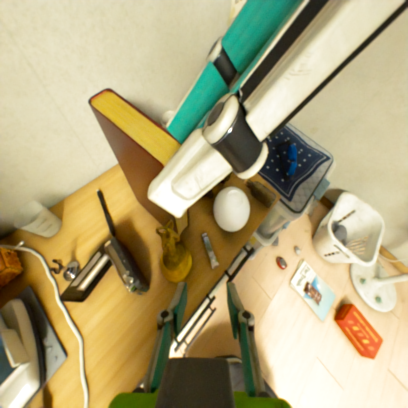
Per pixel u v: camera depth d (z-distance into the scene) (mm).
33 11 255
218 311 1080
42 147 360
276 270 1218
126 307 351
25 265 372
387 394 957
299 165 641
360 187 1214
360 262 1003
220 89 121
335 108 1102
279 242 1313
